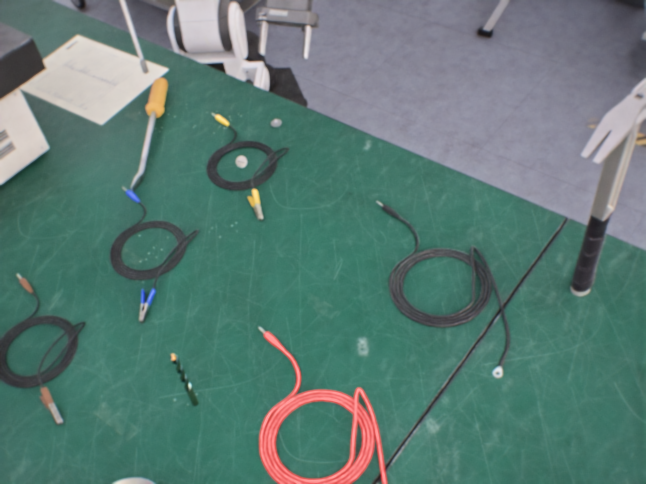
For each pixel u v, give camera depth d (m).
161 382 1.094
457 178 1.299
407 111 2.653
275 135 1.428
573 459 0.951
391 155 1.356
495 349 1.068
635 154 2.391
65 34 1.749
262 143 1.412
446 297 1.137
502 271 1.157
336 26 3.052
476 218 1.234
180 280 1.218
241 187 1.340
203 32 1.973
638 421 0.974
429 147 2.519
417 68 2.809
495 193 1.266
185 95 1.543
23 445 1.051
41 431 1.063
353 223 1.257
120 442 1.038
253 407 1.050
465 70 2.769
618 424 0.974
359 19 3.066
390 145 1.374
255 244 1.251
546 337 1.072
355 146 1.383
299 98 2.500
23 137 1.404
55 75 1.642
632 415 0.980
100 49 1.690
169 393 1.080
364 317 1.130
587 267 1.056
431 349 1.080
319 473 0.976
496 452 0.968
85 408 1.080
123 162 1.426
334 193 1.309
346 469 0.971
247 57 2.397
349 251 1.218
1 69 1.292
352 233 1.243
